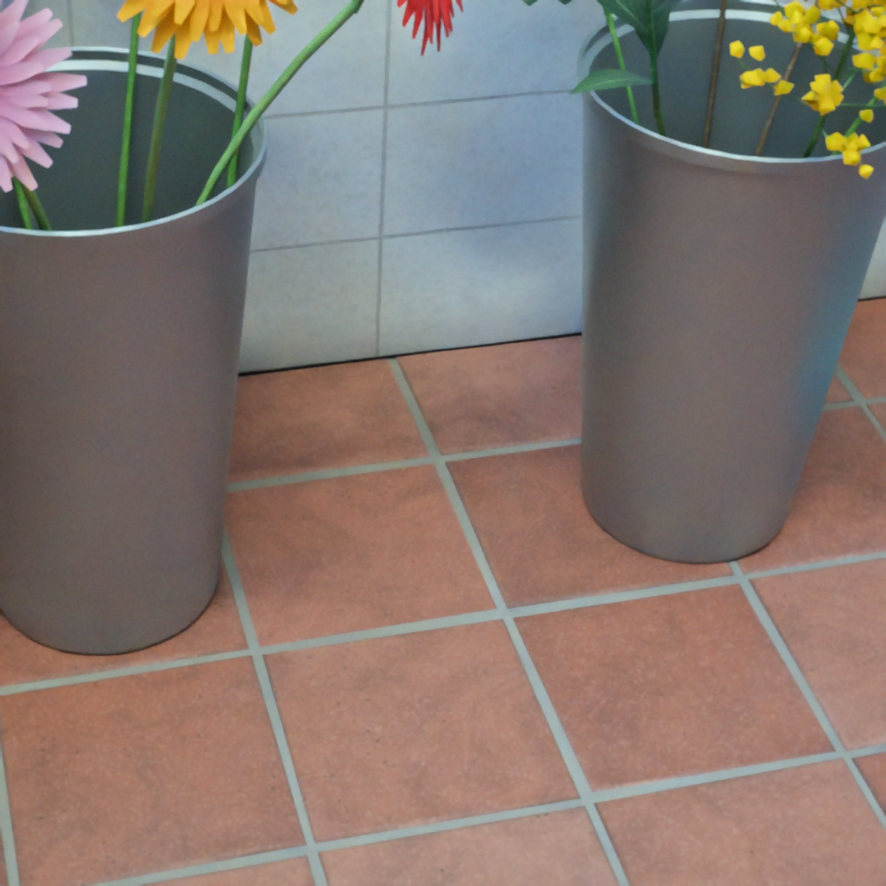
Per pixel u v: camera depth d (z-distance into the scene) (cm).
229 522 129.3
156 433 108.3
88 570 113.8
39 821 108.7
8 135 85.5
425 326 143.7
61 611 116.3
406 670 119.2
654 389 119.4
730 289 112.8
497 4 129.6
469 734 115.4
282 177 133.1
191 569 117.7
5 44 84.5
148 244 99.6
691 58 123.3
